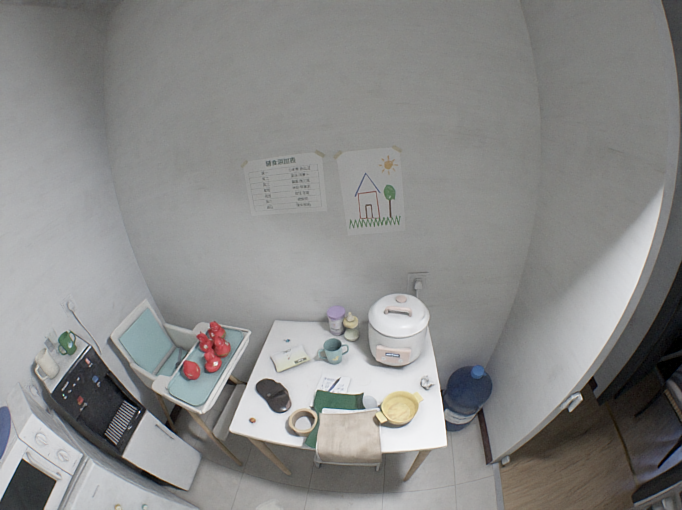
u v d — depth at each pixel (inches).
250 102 28.29
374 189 32.30
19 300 12.60
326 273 39.39
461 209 31.66
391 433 23.30
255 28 22.43
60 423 11.95
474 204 30.96
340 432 23.74
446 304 39.35
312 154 31.09
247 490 32.96
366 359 34.63
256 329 48.04
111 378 25.73
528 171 26.80
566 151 18.75
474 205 31.03
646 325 17.28
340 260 37.99
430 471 34.55
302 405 28.35
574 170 18.04
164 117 29.61
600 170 13.15
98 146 29.86
